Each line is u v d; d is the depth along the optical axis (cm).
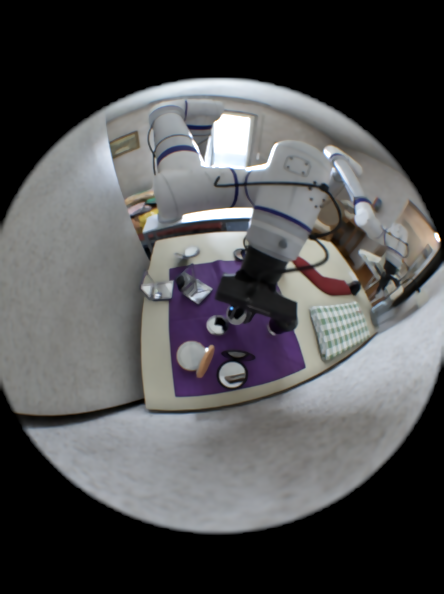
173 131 9.5
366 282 152.7
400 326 14.4
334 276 43.2
